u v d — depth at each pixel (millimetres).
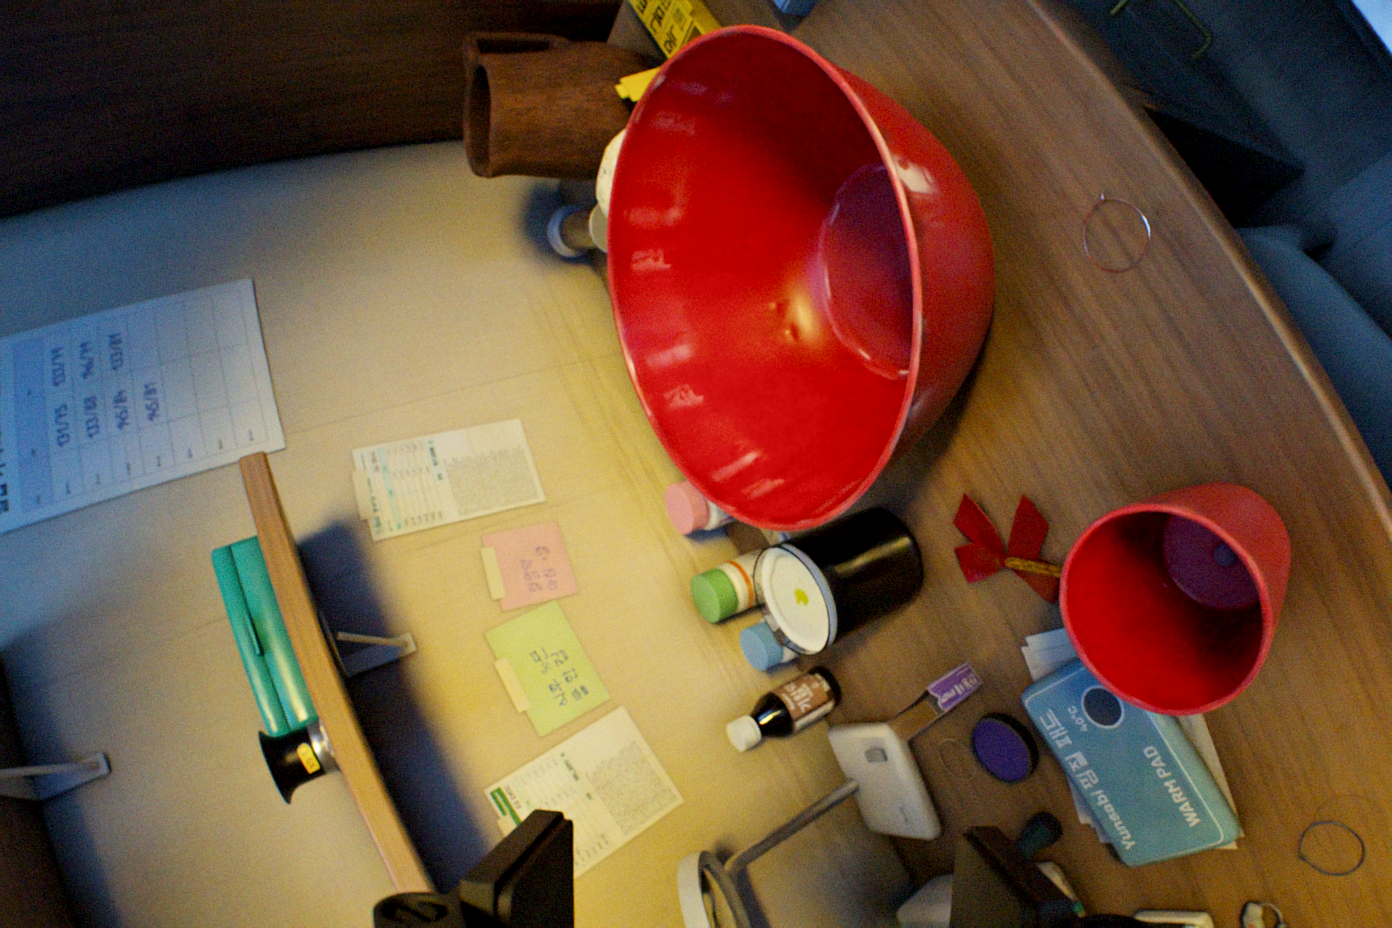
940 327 321
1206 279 332
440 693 575
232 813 454
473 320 722
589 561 689
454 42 654
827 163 473
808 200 501
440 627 596
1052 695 469
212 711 474
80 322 501
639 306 504
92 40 403
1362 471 301
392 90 666
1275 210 849
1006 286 426
